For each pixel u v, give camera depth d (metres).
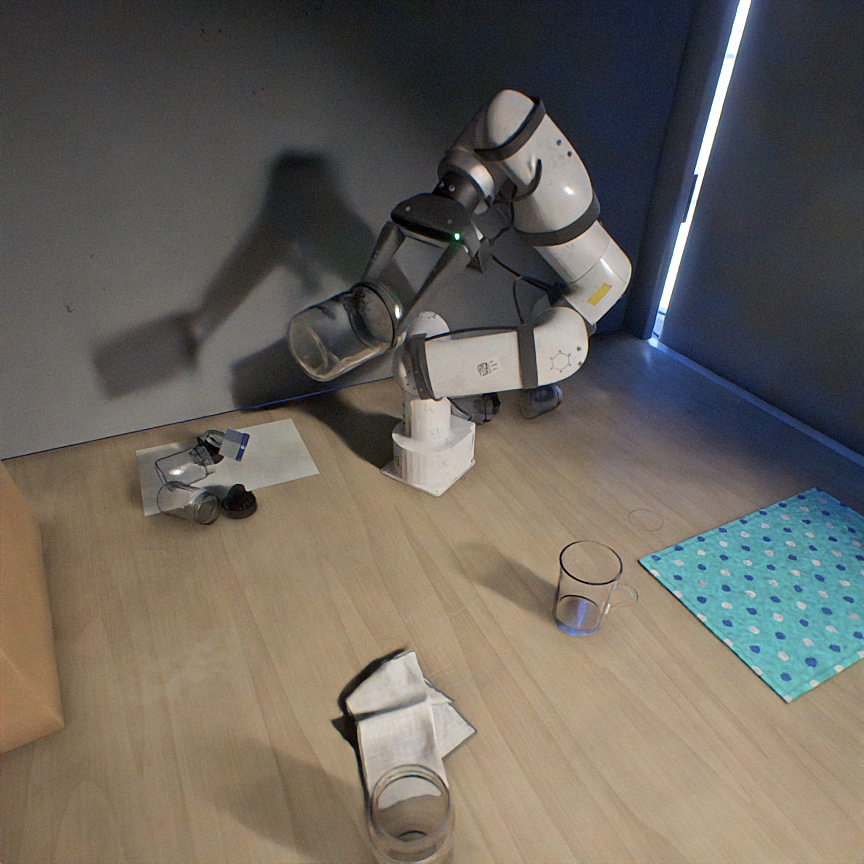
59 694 0.703
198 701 0.707
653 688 0.732
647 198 1.351
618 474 1.071
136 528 0.936
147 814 0.607
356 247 1.121
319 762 0.653
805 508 1.000
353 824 0.604
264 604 0.823
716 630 0.798
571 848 0.590
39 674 0.660
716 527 0.965
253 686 0.724
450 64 1.005
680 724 0.696
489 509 0.989
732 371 1.354
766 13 1.067
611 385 1.326
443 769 0.640
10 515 0.792
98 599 0.824
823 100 1.026
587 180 0.701
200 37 0.841
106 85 0.828
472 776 0.644
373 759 0.652
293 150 0.978
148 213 0.940
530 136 0.656
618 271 0.784
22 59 0.776
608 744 0.675
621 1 1.067
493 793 0.630
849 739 0.686
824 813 0.621
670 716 0.704
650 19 1.110
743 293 1.271
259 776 0.639
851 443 1.158
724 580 0.868
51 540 0.911
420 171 1.089
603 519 0.975
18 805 0.612
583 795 0.631
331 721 0.690
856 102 0.983
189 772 0.641
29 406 1.033
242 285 1.070
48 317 0.965
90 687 0.718
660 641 0.787
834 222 1.068
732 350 1.338
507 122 0.650
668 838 0.599
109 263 0.958
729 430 1.192
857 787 0.643
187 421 1.178
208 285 1.045
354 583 0.856
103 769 0.642
